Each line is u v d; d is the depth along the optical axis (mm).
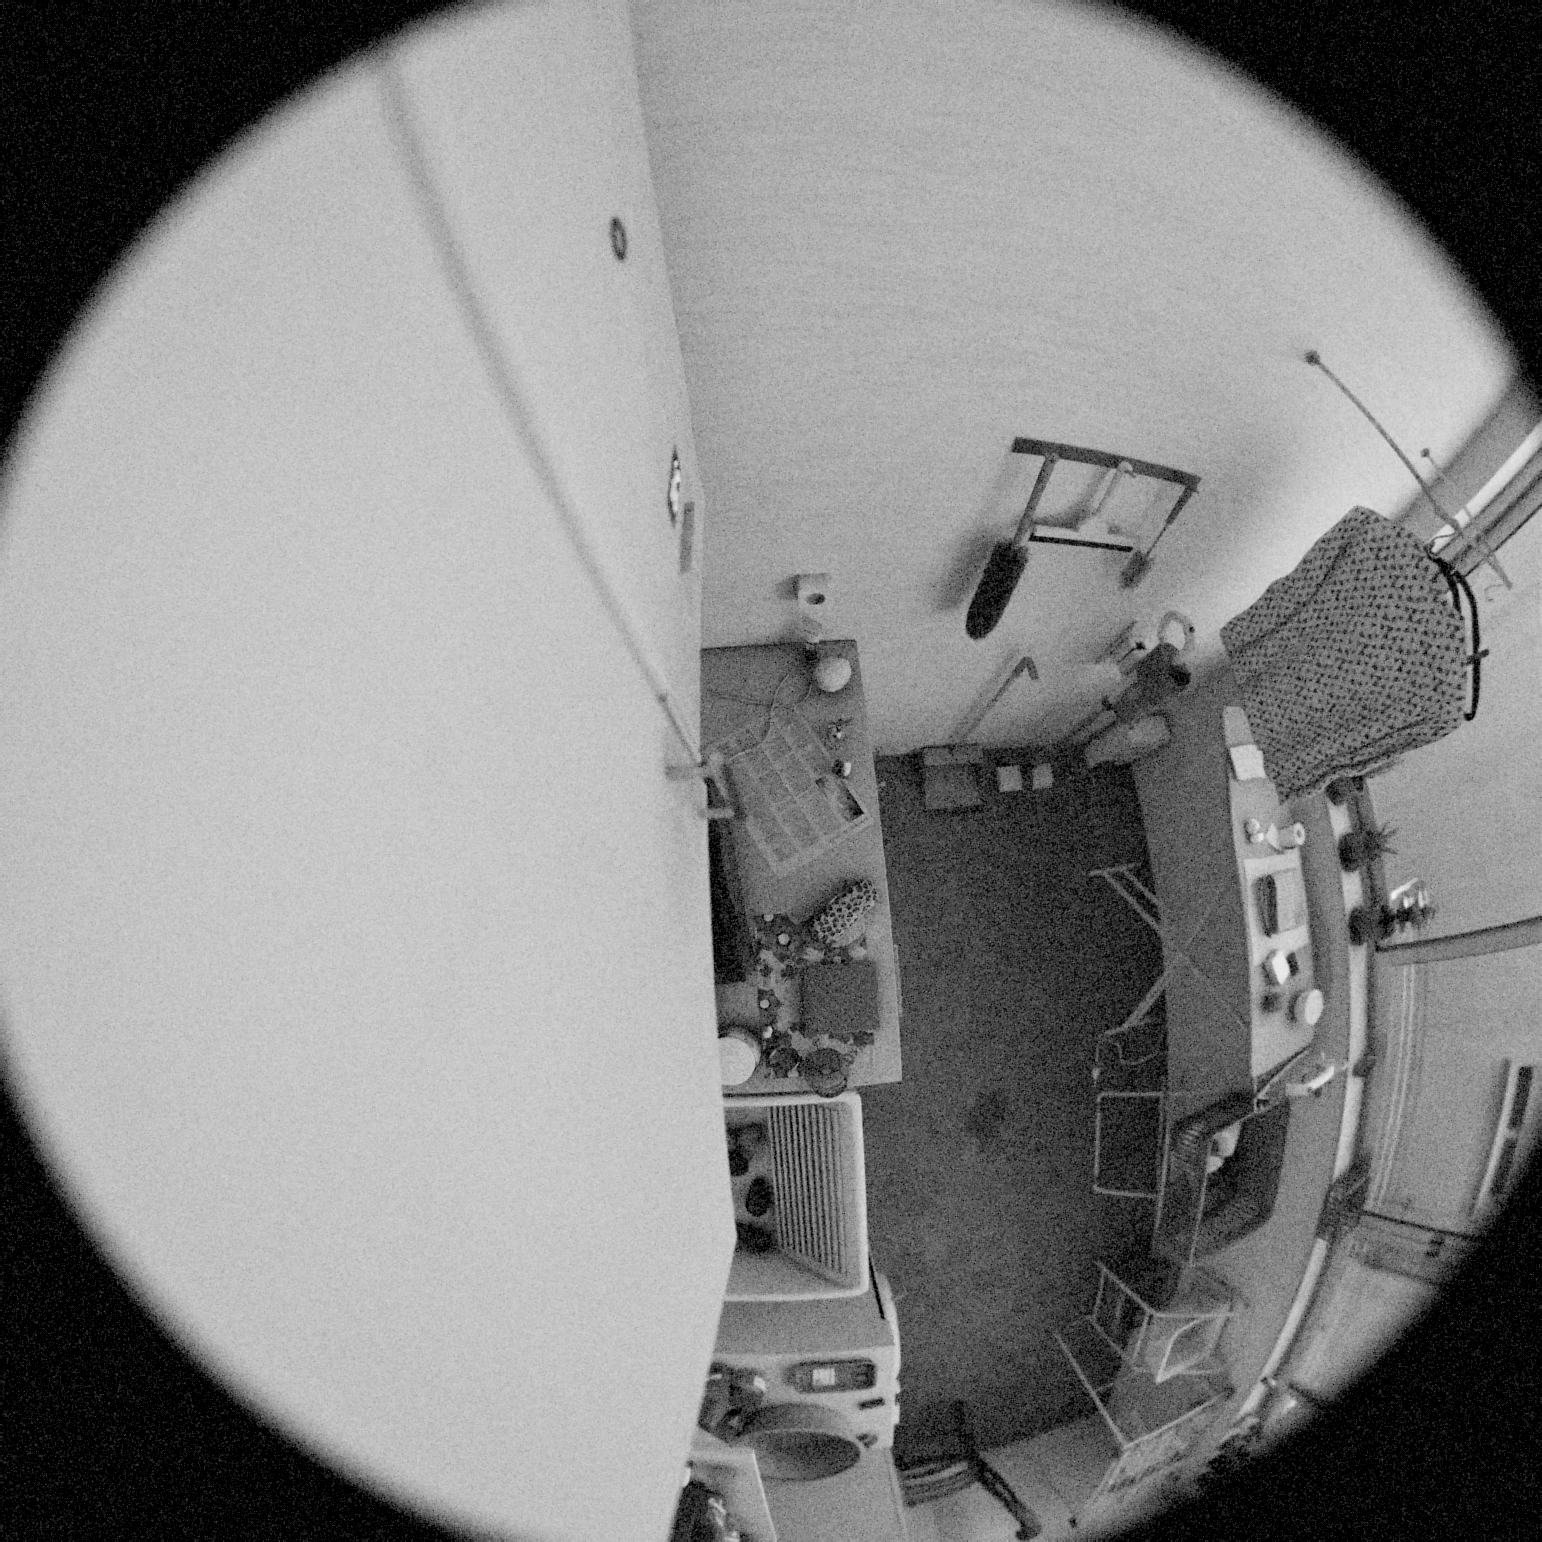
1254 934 946
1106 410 558
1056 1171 1484
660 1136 226
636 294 240
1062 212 275
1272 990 890
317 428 51
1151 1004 1696
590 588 209
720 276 400
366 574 74
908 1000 1766
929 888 1902
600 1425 61
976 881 1904
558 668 175
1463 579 291
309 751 62
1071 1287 1240
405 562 86
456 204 60
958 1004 1753
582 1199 126
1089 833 1951
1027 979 1771
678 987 321
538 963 140
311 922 58
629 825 254
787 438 658
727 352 508
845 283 416
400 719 88
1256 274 240
